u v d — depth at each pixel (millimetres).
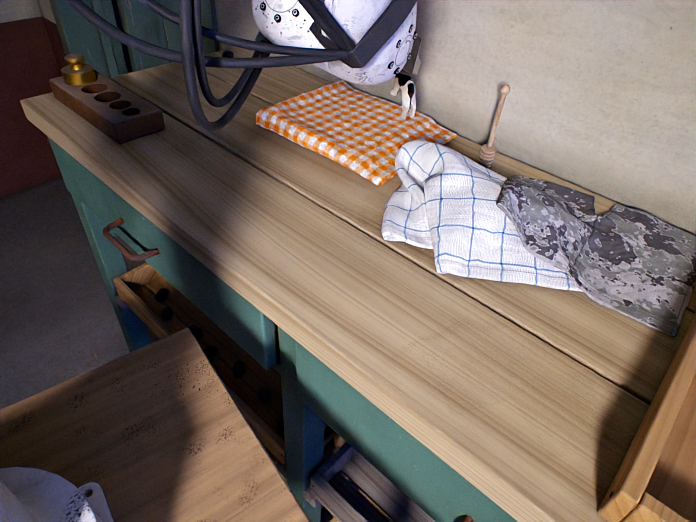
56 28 1646
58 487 261
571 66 593
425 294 463
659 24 514
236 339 568
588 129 613
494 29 637
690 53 507
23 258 1617
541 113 645
